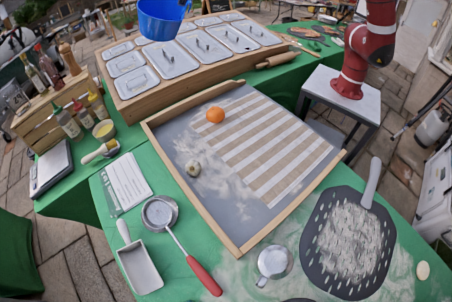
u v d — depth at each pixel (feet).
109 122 2.161
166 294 1.133
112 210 1.531
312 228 1.470
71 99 1.911
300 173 1.773
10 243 2.033
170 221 1.515
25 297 1.925
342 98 2.706
